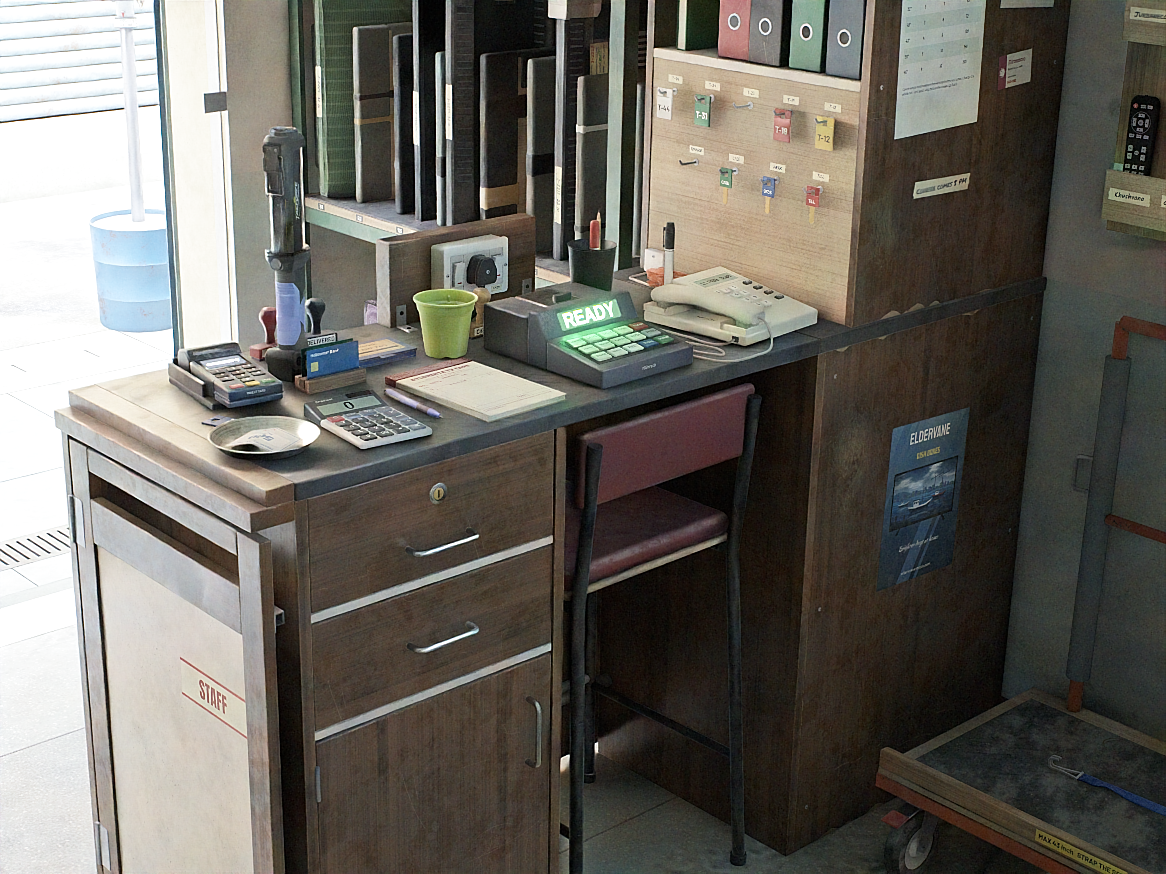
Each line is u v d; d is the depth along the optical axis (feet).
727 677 10.361
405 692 8.006
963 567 10.787
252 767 7.643
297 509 7.332
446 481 7.845
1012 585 11.216
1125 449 10.441
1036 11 9.866
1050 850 9.285
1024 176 10.195
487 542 8.105
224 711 7.755
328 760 7.806
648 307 9.470
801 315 9.425
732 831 10.188
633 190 10.710
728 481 10.015
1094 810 9.628
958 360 10.194
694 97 9.982
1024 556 11.127
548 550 8.381
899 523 10.214
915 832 9.985
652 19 10.080
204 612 7.704
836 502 9.770
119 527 8.098
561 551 8.432
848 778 10.545
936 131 9.547
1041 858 9.324
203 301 13.472
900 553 10.298
